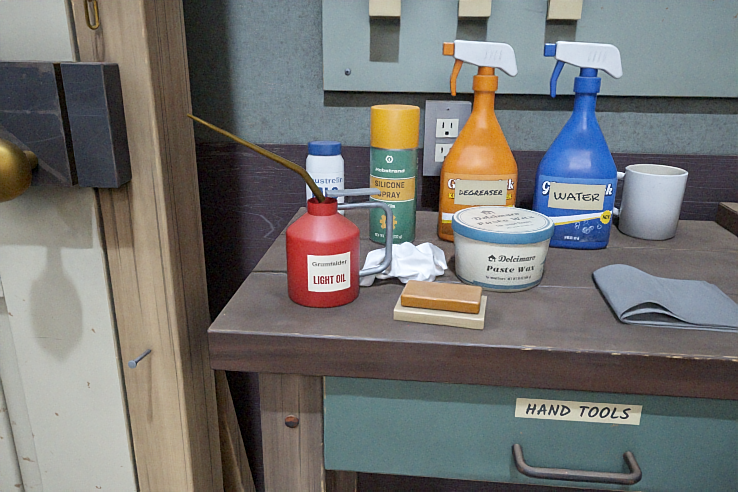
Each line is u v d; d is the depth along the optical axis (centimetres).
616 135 96.9
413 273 68.9
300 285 63.7
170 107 54.8
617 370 56.5
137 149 52.7
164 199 54.2
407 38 93.2
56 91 48.5
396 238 83.0
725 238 88.3
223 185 104.9
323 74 96.1
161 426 62.0
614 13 89.5
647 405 58.9
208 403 68.1
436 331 59.3
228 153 103.0
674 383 56.4
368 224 93.1
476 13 87.1
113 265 56.5
